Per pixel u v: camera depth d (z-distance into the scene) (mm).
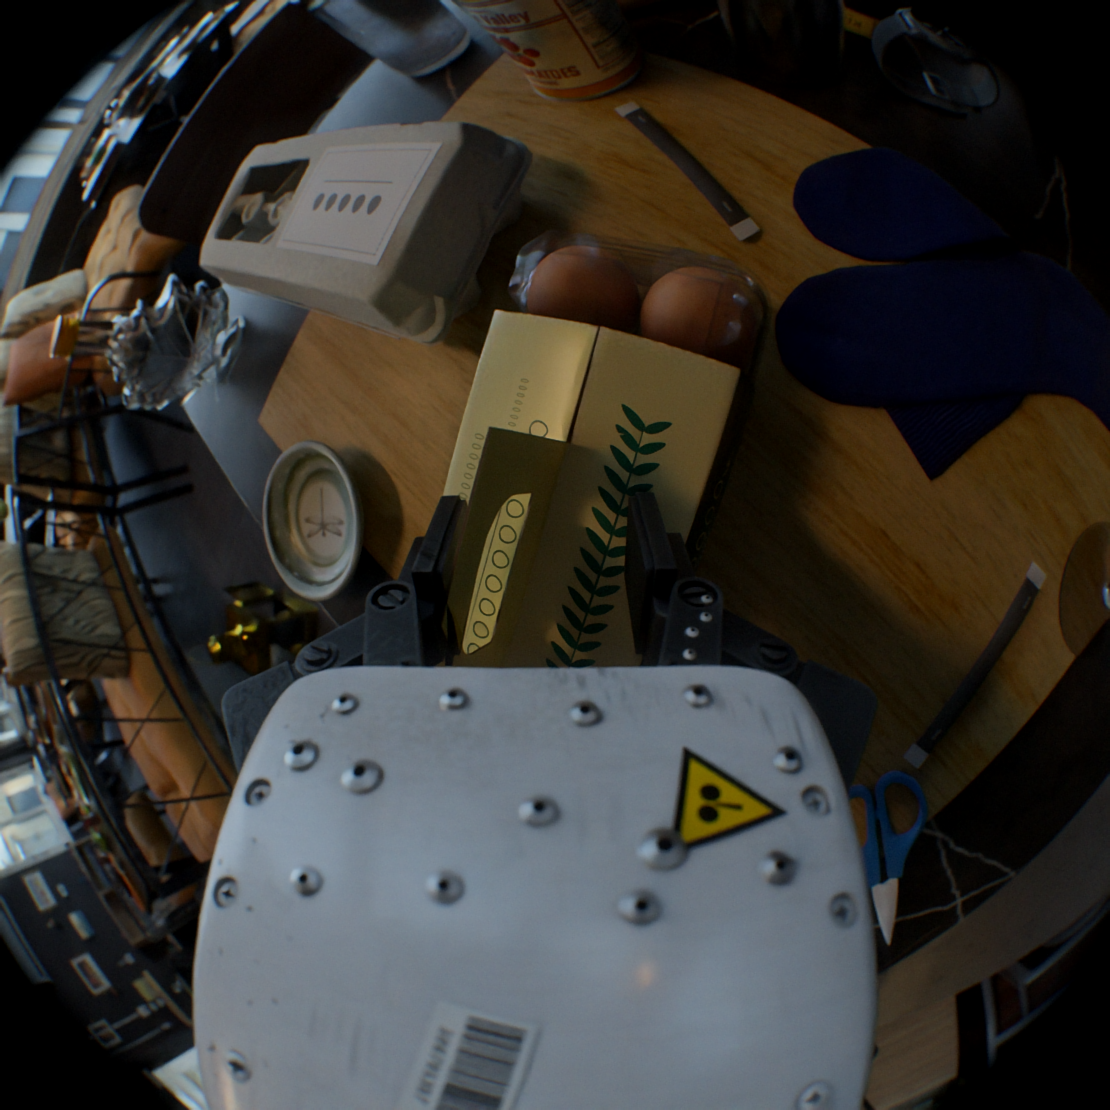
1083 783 134
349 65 330
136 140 610
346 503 280
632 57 168
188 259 1565
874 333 168
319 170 194
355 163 184
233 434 338
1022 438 147
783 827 56
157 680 1127
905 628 183
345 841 55
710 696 76
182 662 1216
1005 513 156
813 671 99
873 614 189
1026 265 122
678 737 70
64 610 926
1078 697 140
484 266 237
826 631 198
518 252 229
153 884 642
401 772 65
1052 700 149
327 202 193
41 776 2631
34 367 875
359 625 113
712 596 113
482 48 213
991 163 114
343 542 286
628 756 67
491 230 199
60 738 1115
